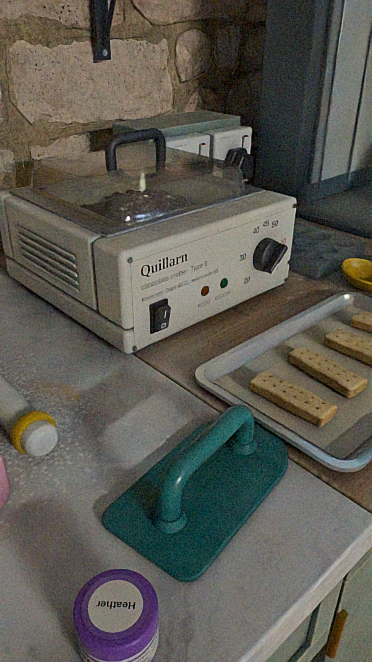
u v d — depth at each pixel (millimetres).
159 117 846
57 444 414
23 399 418
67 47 807
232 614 297
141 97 923
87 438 420
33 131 818
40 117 822
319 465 396
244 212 547
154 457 402
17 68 769
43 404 456
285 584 313
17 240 601
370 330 551
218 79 1026
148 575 317
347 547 335
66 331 563
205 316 562
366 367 501
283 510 360
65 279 544
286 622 299
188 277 519
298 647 410
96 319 524
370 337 548
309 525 349
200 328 569
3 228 619
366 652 638
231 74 1048
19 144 812
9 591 308
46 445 391
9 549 333
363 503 366
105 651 249
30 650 280
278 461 392
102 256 473
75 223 516
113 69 871
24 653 278
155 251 476
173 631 289
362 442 413
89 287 512
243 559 327
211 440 349
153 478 378
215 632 288
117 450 409
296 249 764
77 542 337
